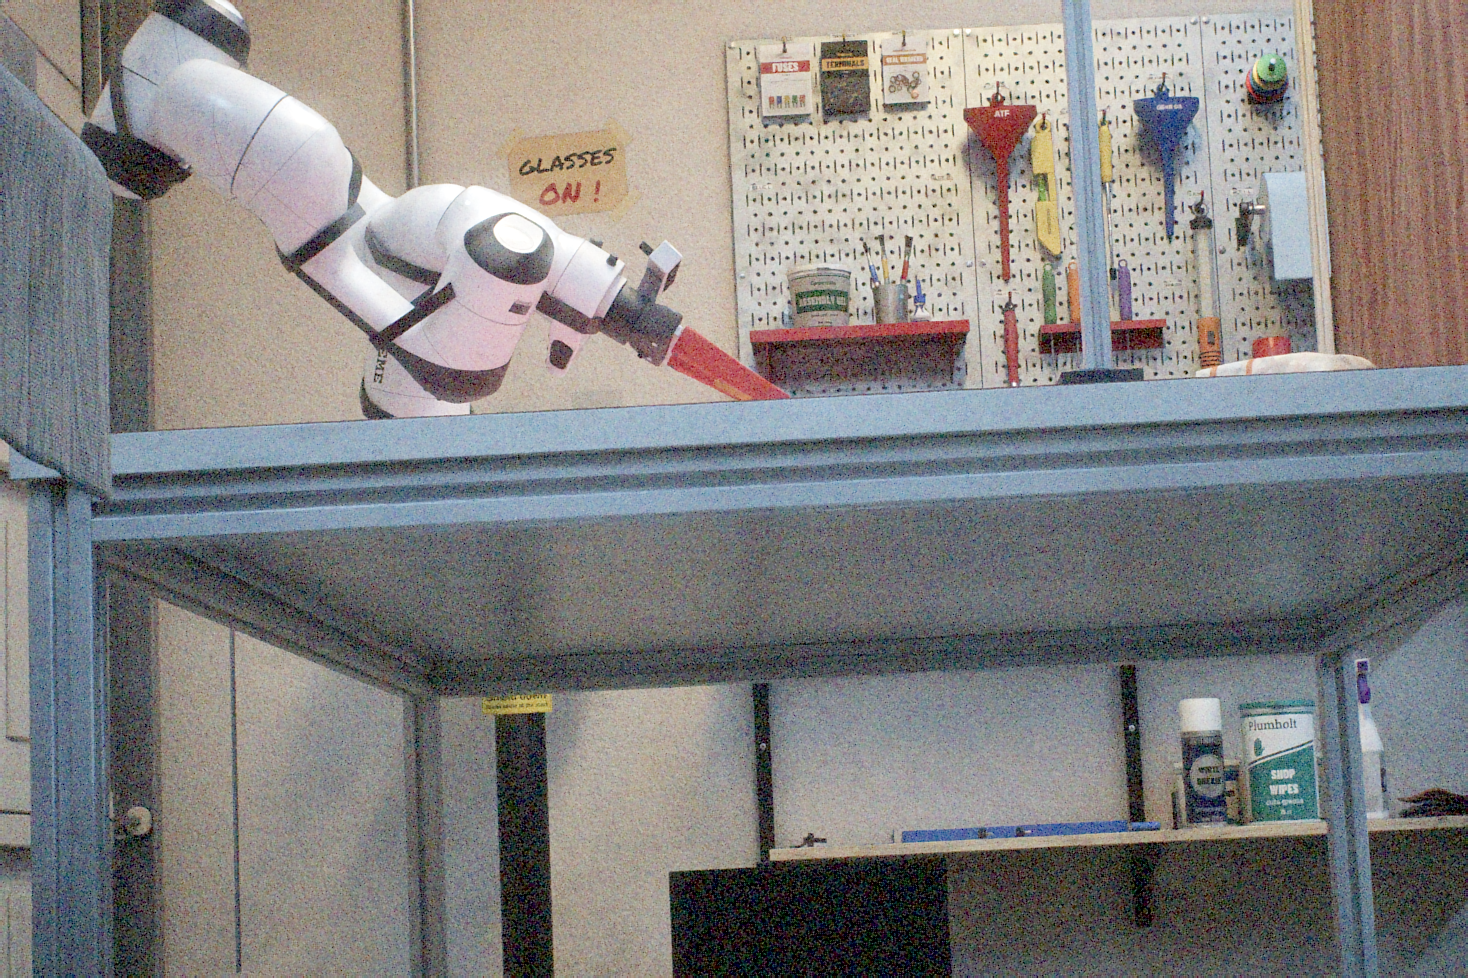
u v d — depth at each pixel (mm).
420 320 2837
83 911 2095
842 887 3219
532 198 5001
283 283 4992
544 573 2916
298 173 2795
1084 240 2170
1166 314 4950
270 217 2824
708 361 2899
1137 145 4972
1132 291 4937
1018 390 2125
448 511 2130
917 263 4952
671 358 2943
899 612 3538
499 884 4844
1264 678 4862
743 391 2907
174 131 2807
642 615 3414
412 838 3903
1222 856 4823
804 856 4571
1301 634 3930
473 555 2734
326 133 2819
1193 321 4928
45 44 4606
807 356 4935
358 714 4888
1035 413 2122
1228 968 4798
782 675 3924
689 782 4860
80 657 2120
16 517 4336
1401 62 3491
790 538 2722
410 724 3924
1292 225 4785
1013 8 5029
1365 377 2122
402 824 4861
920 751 4858
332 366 4970
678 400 4949
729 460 2132
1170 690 4863
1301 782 4588
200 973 4835
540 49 5038
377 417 3048
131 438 2132
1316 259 4026
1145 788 4842
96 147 2875
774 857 4572
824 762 4859
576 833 4852
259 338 4980
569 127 5018
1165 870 4822
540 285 2825
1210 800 4582
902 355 4931
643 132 5014
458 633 3530
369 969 4830
